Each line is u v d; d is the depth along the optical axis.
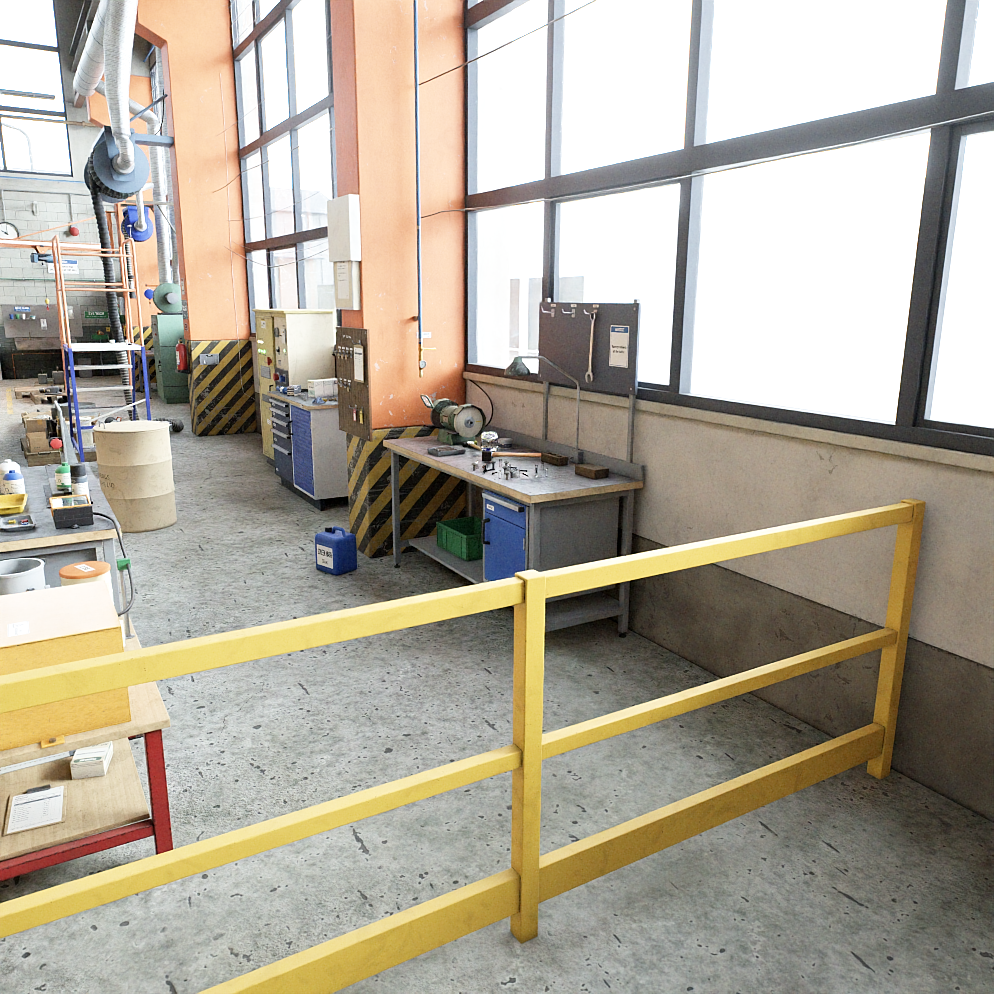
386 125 5.188
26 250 17.766
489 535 4.364
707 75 3.684
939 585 2.957
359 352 5.391
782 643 3.617
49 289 18.134
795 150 3.256
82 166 17.978
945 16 2.704
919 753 3.101
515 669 2.169
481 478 4.297
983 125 2.659
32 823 2.552
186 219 10.165
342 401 5.816
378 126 5.163
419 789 2.040
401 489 5.769
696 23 3.628
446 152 5.429
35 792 2.712
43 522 3.370
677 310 3.932
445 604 1.967
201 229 10.276
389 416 5.608
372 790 2.005
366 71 5.056
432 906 2.161
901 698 3.141
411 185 5.352
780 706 3.669
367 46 5.028
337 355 5.761
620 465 4.365
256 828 1.858
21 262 17.764
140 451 6.248
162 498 6.443
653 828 2.527
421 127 5.307
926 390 2.926
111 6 8.708
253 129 10.350
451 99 5.372
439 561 5.187
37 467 4.454
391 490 5.731
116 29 8.795
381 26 5.046
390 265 5.391
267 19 8.744
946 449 2.857
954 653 2.937
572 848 2.394
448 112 5.380
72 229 18.043
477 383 5.723
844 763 3.001
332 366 8.114
